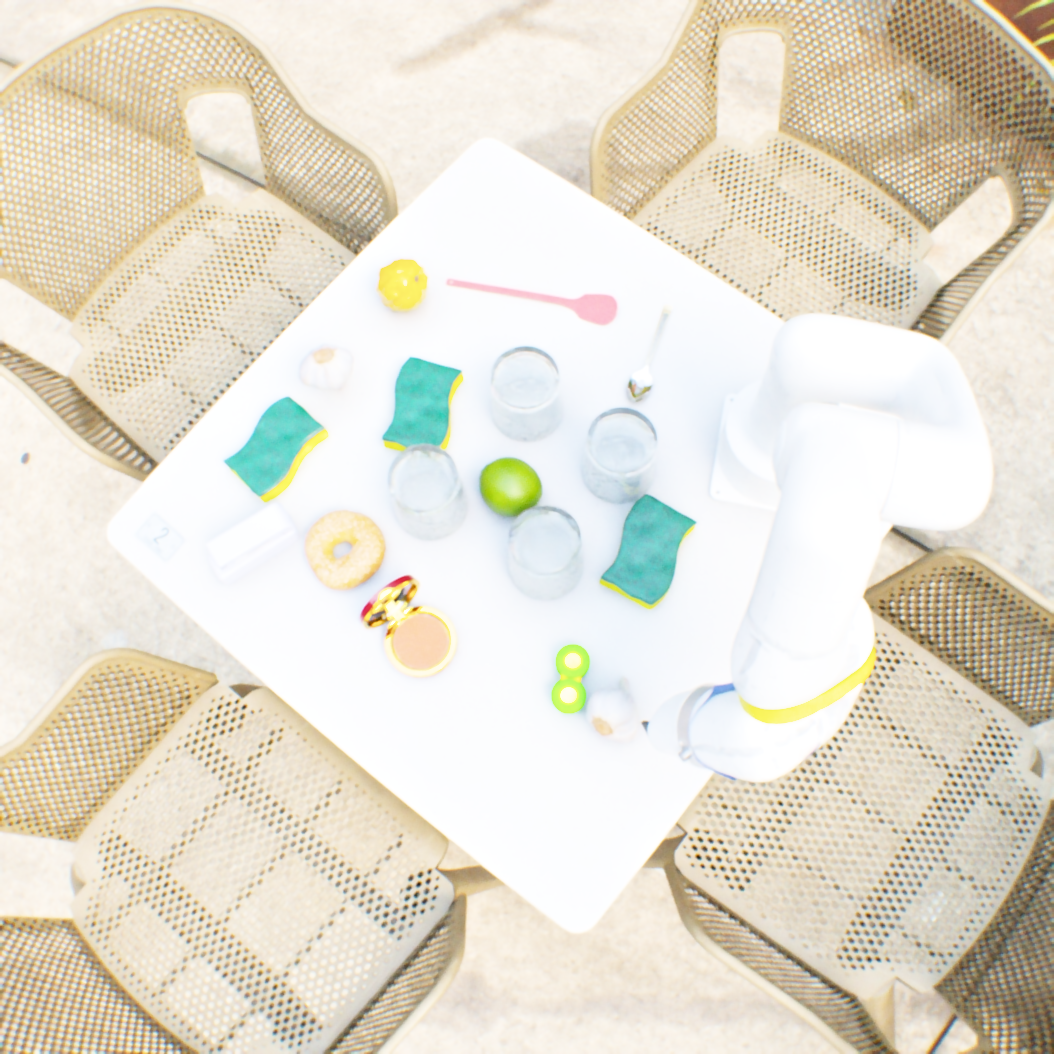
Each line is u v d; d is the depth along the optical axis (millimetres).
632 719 1101
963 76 1468
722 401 1259
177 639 1941
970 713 1423
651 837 1103
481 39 2382
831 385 978
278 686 1161
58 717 1262
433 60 2364
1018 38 1362
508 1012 1722
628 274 1316
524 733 1141
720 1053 1690
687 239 1671
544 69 2347
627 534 1182
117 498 2033
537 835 1106
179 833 1394
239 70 1545
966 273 1574
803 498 753
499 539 1210
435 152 2275
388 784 1126
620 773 1125
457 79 2343
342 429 1257
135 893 1367
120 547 1216
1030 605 1278
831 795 1396
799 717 863
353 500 1229
